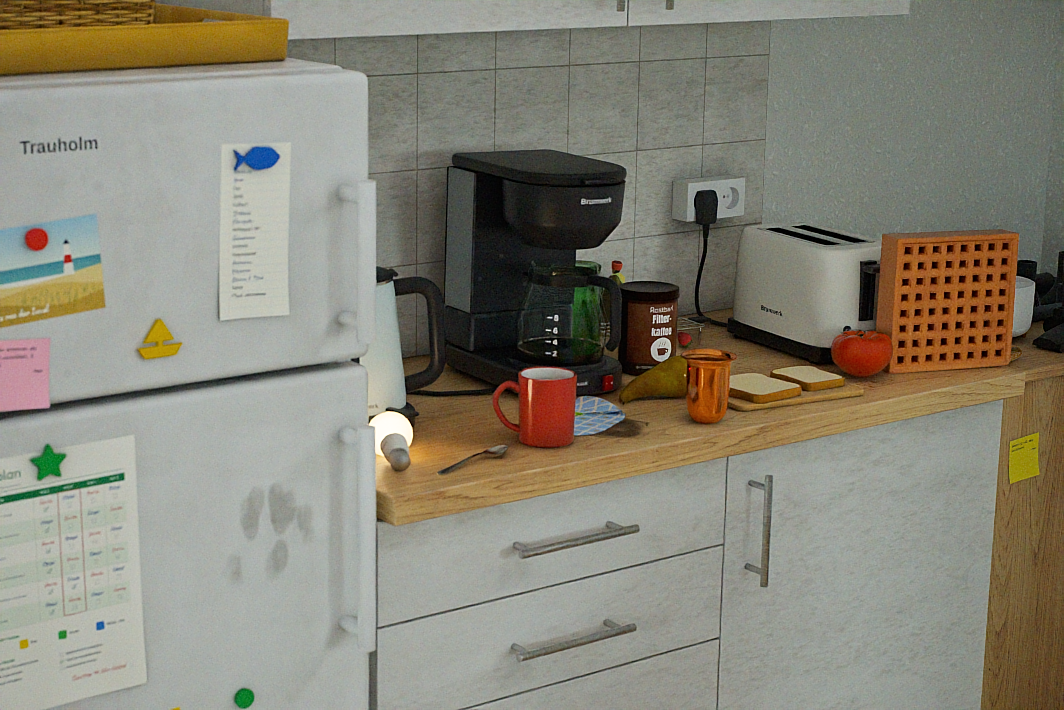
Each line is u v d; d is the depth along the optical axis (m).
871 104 3.831
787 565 3.079
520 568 2.760
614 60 3.427
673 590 2.943
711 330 3.525
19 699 2.289
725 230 3.657
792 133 3.722
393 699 2.672
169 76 2.323
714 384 2.901
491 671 2.765
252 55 2.473
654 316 3.169
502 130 3.315
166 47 2.395
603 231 3.014
